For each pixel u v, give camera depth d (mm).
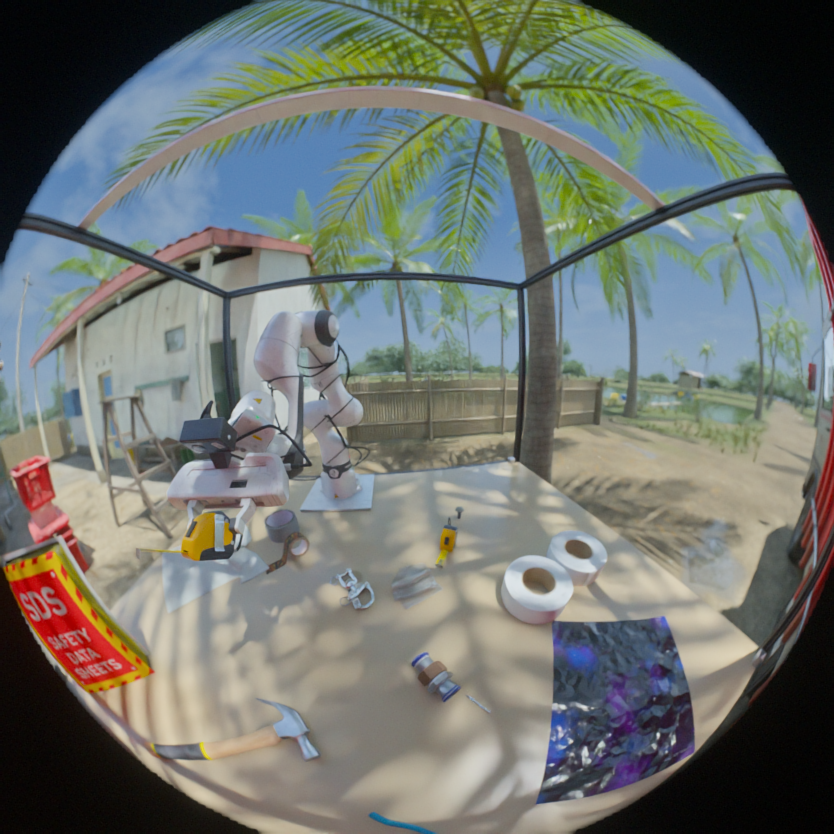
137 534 1030
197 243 1244
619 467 2411
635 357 4954
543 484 863
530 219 1509
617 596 303
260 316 2656
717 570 534
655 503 1506
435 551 554
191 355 2492
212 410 1733
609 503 1722
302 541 544
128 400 2329
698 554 755
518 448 1098
